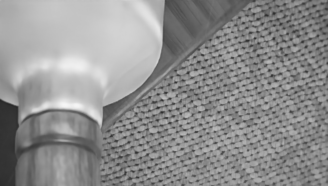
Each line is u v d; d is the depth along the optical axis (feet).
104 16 0.403
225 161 3.744
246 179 3.778
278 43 3.689
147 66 0.454
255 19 3.650
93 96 0.409
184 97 3.654
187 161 3.710
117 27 0.411
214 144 3.719
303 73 3.737
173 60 0.815
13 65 0.414
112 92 0.452
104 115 0.811
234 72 3.676
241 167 3.763
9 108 3.480
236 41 3.652
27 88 0.406
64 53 0.405
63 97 0.395
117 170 3.657
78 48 0.406
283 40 3.691
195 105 3.670
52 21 0.397
